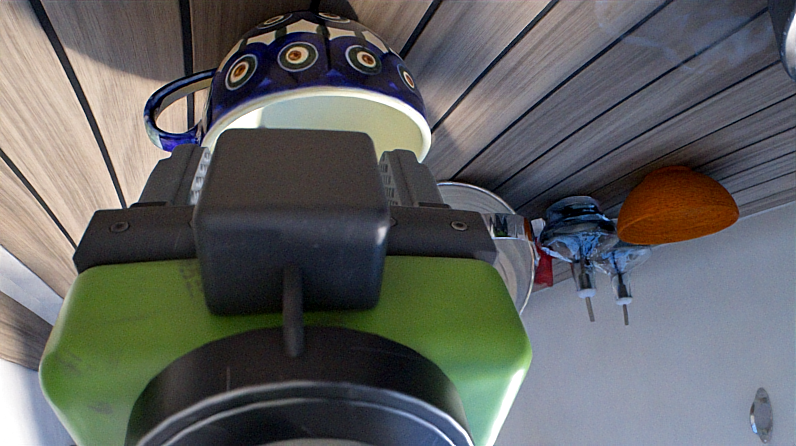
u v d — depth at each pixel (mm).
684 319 732
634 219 407
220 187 66
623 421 886
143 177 264
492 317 97
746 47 226
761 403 642
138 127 215
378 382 72
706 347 709
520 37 215
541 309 1019
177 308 76
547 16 198
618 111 303
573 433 1010
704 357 716
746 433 679
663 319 766
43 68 164
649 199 392
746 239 613
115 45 162
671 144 361
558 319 981
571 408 1001
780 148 367
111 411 72
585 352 935
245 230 66
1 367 325
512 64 238
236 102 150
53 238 302
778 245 575
